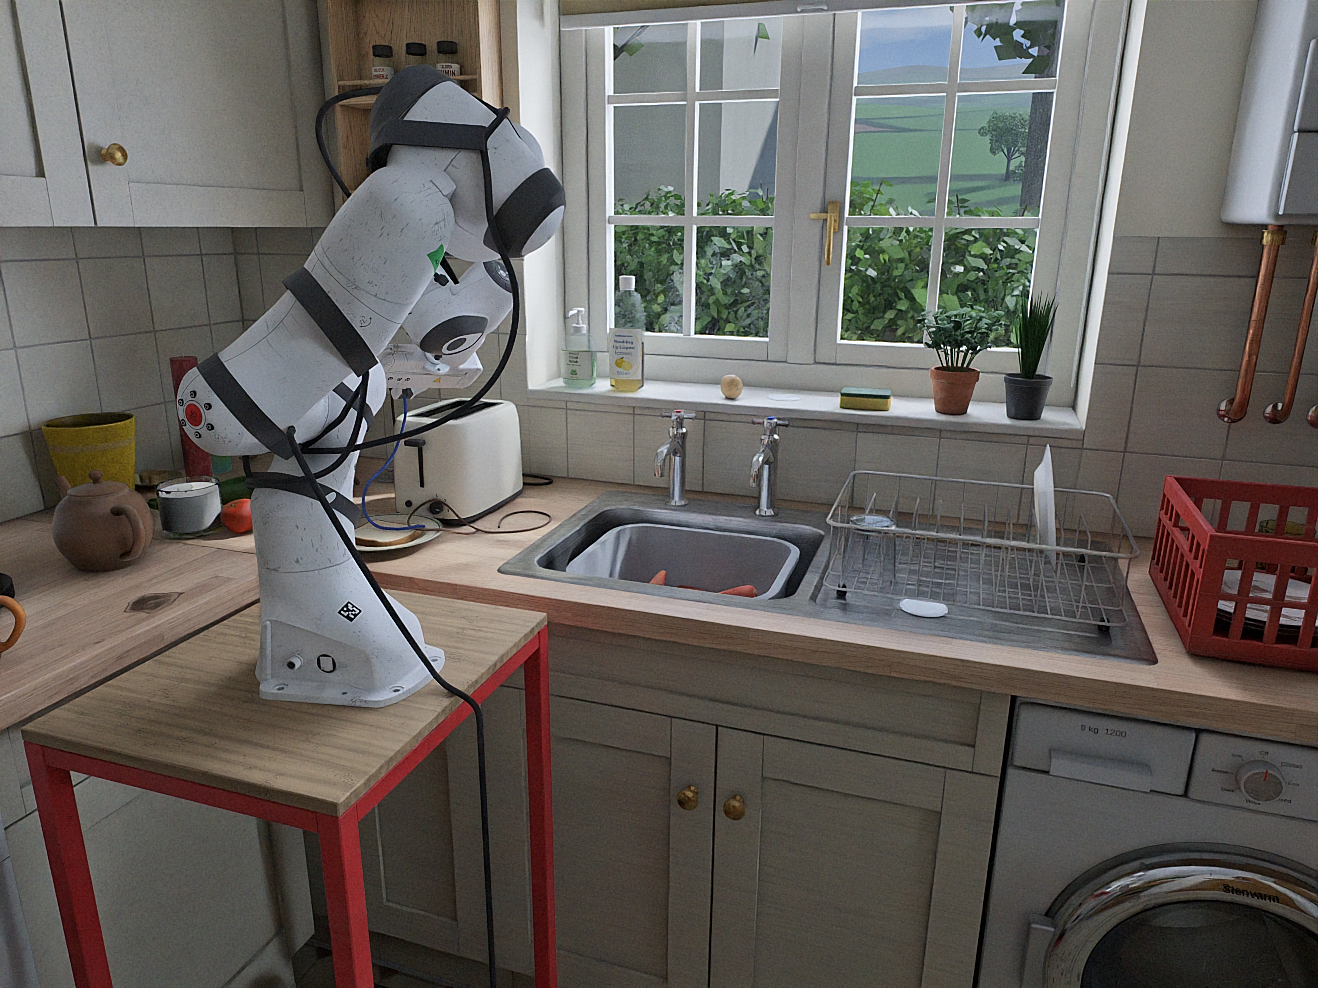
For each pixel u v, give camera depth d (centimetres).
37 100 133.1
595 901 153.5
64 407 174.6
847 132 180.6
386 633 104.4
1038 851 127.6
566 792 149.4
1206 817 118.8
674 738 138.8
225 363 91.4
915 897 133.4
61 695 112.2
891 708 126.7
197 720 98.4
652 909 150.0
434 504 163.1
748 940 144.3
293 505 100.6
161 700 102.4
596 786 147.0
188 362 176.9
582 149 197.7
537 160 93.2
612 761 144.7
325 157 110.9
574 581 139.8
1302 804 114.1
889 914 135.6
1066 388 178.9
